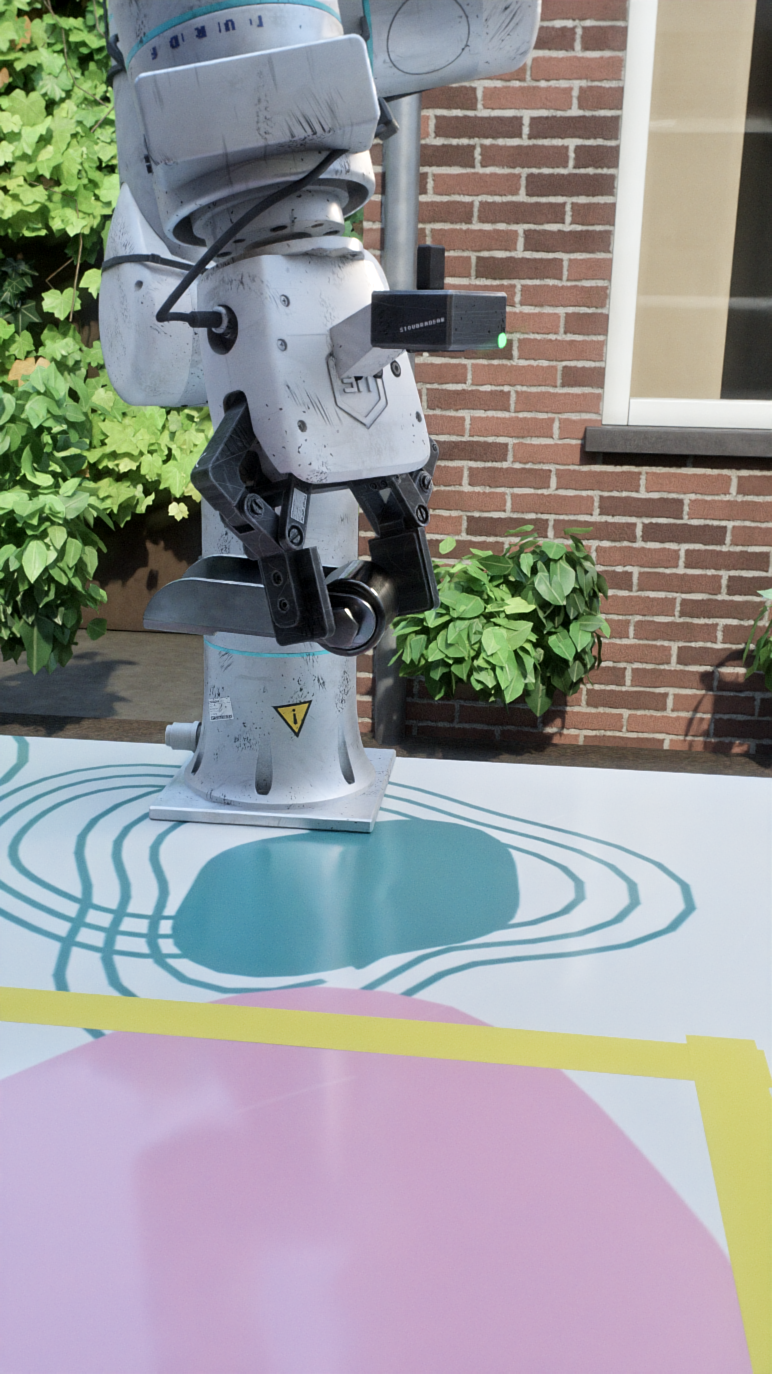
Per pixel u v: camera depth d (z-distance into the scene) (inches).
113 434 171.15
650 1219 23.82
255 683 41.23
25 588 119.86
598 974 32.58
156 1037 29.37
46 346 168.40
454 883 37.58
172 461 172.80
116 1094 27.23
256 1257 22.66
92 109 163.91
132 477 174.82
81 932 34.20
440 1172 24.98
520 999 31.31
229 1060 28.53
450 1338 20.97
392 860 39.06
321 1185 24.54
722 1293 22.07
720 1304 21.82
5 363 169.27
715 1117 26.86
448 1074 28.17
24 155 162.01
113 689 160.58
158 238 37.19
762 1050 29.35
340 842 40.30
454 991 31.61
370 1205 24.02
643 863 39.23
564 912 35.91
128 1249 22.79
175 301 21.67
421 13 26.25
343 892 36.85
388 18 26.17
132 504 172.88
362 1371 20.29
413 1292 21.93
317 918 35.25
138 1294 21.77
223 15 21.91
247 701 41.46
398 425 24.39
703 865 39.18
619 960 33.30
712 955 33.67
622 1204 24.20
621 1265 22.66
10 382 170.09
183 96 21.31
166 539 184.68
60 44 162.29
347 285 23.76
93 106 163.90
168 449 181.27
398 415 24.43
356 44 21.51
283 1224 23.48
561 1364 20.51
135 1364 20.34
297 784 41.74
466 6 26.36
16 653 132.64
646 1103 27.30
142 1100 27.04
